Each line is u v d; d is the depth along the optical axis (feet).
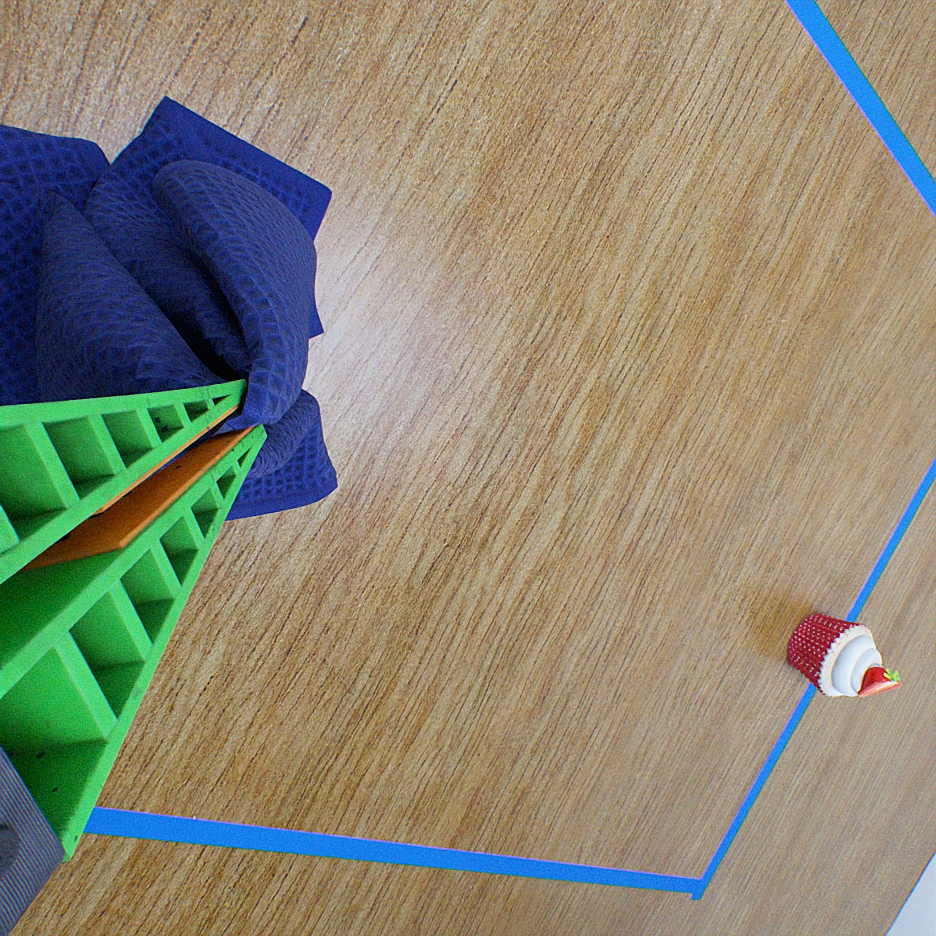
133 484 0.359
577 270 1.293
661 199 1.332
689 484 1.594
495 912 1.722
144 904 1.266
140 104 0.915
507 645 1.484
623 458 1.480
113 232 0.838
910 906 2.892
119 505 0.408
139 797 1.200
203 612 1.156
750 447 1.652
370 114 1.049
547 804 1.693
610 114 1.231
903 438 1.928
